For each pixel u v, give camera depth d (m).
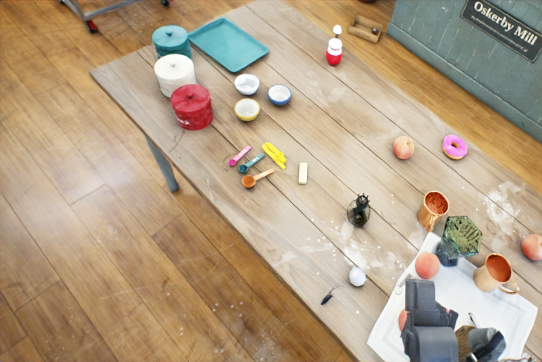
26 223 1.744
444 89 2.940
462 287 1.149
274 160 1.290
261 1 1.826
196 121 1.269
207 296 1.713
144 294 1.666
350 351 0.983
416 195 1.321
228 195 1.177
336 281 1.084
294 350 1.652
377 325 1.033
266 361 1.606
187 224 1.893
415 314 0.656
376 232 1.203
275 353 1.631
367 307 1.057
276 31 1.711
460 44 2.818
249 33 1.665
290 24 1.763
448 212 1.305
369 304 1.064
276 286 1.799
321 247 1.136
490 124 2.802
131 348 1.539
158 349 1.555
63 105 2.163
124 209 1.875
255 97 1.445
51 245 1.710
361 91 1.585
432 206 1.290
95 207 1.852
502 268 1.149
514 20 2.447
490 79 2.804
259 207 1.174
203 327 1.635
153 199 1.935
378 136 1.452
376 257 1.153
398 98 1.605
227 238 1.891
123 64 1.412
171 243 1.821
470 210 1.329
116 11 2.724
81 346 1.510
